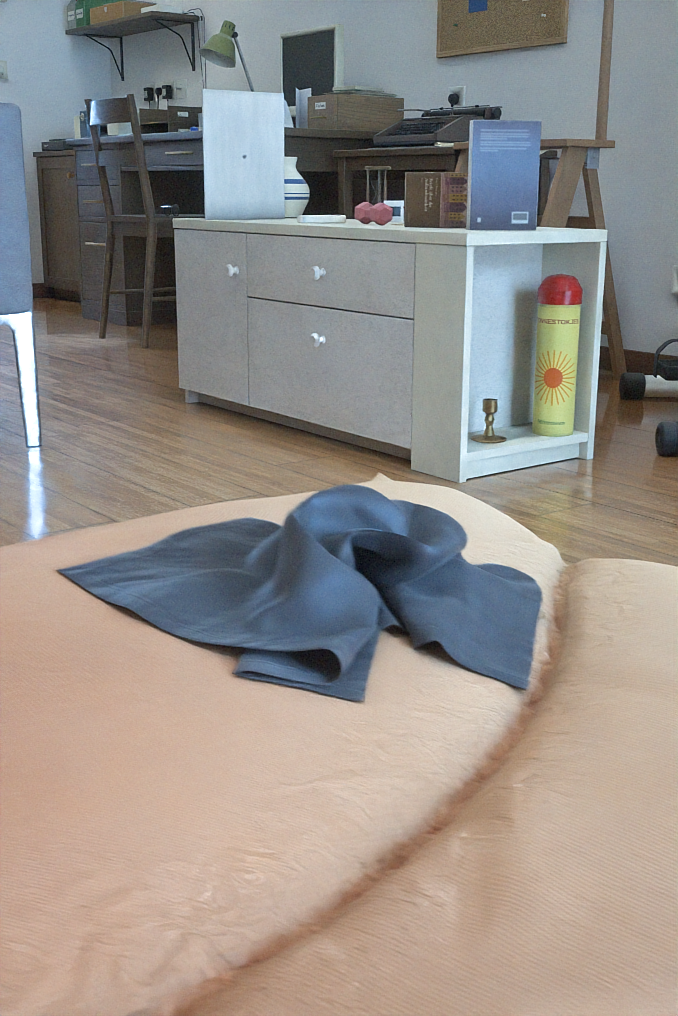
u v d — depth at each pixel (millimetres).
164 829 326
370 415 2487
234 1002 270
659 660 444
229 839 328
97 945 286
